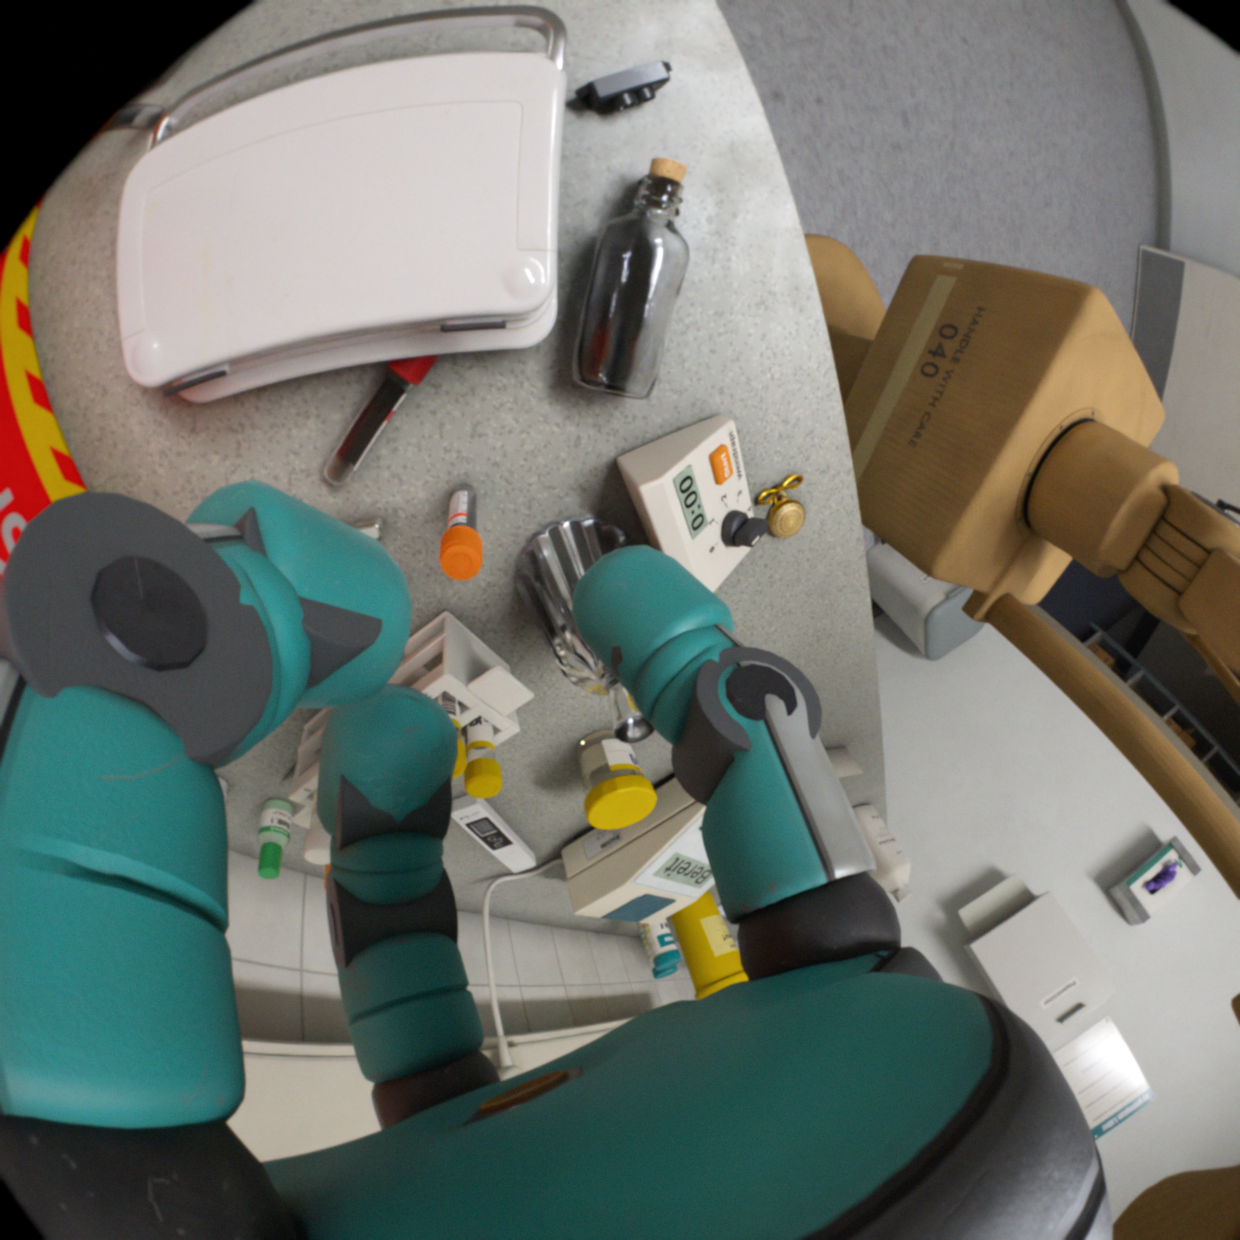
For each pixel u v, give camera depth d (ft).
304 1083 0.691
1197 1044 2.458
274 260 0.228
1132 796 3.746
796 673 0.260
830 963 0.165
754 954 0.189
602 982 2.339
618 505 0.809
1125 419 1.305
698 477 0.702
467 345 0.459
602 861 1.515
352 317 0.308
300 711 0.807
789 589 1.150
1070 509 1.270
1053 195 2.355
